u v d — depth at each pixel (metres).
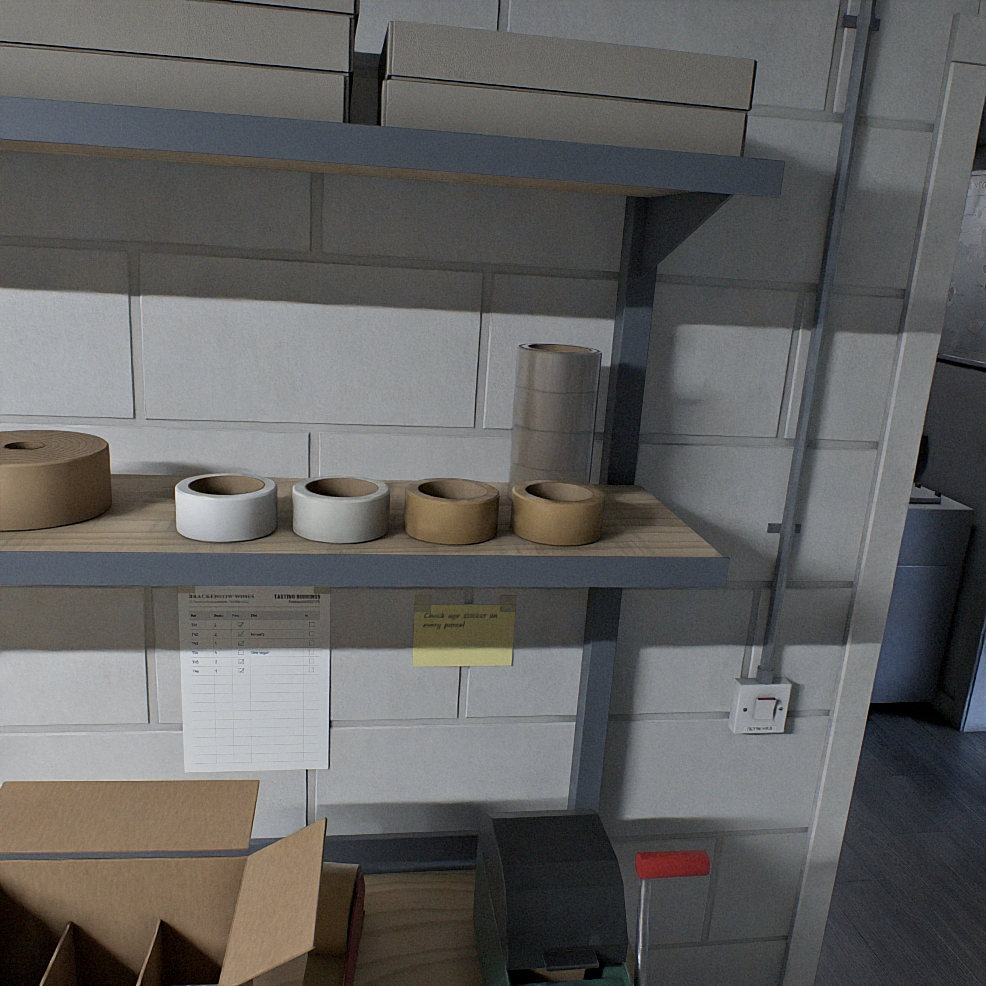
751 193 0.846
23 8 0.757
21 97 0.776
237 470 1.205
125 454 1.177
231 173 1.104
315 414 1.201
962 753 3.535
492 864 1.091
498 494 0.975
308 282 1.153
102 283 1.116
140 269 1.119
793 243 1.235
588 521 0.964
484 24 1.101
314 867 0.815
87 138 0.750
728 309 1.247
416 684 1.332
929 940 2.526
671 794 1.455
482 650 1.330
